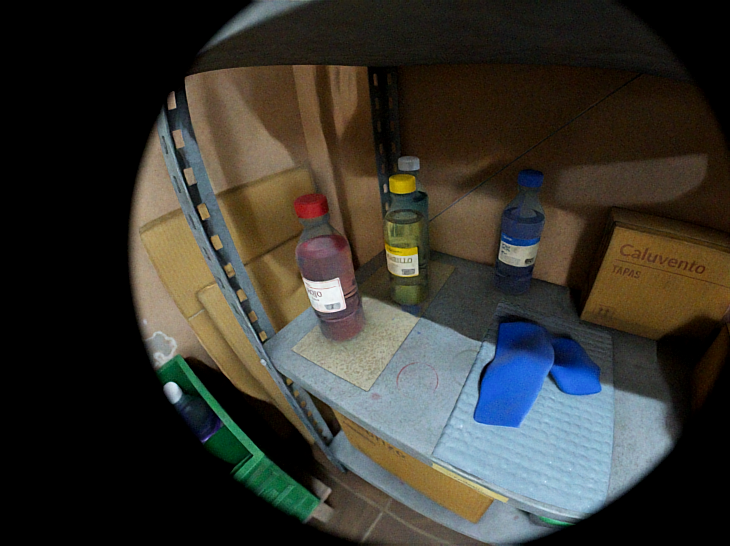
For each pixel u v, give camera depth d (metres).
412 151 0.519
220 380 0.563
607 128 0.357
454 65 0.409
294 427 0.687
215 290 0.464
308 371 0.336
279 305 0.582
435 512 0.463
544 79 0.363
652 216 0.348
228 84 0.442
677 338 0.352
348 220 0.703
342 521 0.511
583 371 0.316
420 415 0.292
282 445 0.657
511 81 0.384
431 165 0.515
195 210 0.255
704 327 0.325
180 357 0.424
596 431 0.268
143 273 0.384
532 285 0.487
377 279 0.499
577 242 0.456
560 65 0.345
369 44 0.196
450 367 0.346
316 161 0.653
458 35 0.166
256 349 0.354
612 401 0.297
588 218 0.429
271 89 0.522
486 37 0.170
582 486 0.222
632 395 0.301
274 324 0.573
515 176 0.452
